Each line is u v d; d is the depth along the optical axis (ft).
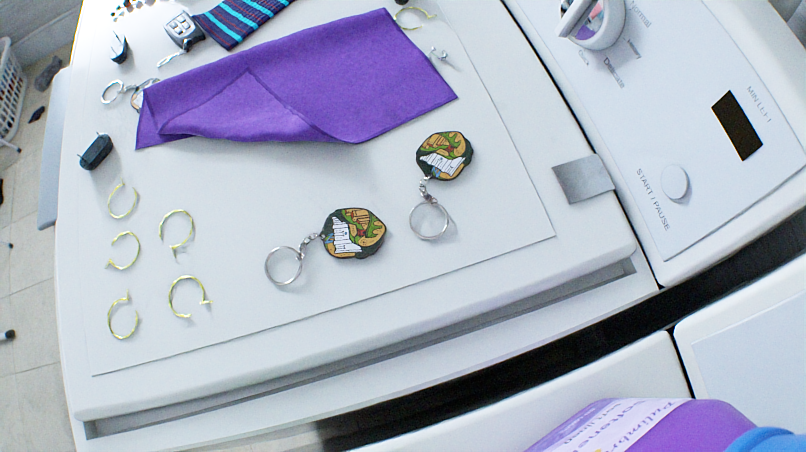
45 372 3.881
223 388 1.052
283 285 1.130
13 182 4.793
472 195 1.209
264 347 1.077
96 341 1.071
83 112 1.365
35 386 3.813
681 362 1.715
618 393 1.052
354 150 1.264
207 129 1.262
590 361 1.251
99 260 1.159
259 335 1.088
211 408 1.082
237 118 1.290
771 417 0.796
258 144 1.280
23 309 4.143
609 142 1.237
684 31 0.922
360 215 1.183
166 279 1.137
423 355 1.106
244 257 1.158
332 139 1.233
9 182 4.797
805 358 0.718
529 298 1.201
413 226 1.181
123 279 1.138
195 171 1.254
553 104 1.317
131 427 1.071
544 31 1.380
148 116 1.324
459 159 1.237
